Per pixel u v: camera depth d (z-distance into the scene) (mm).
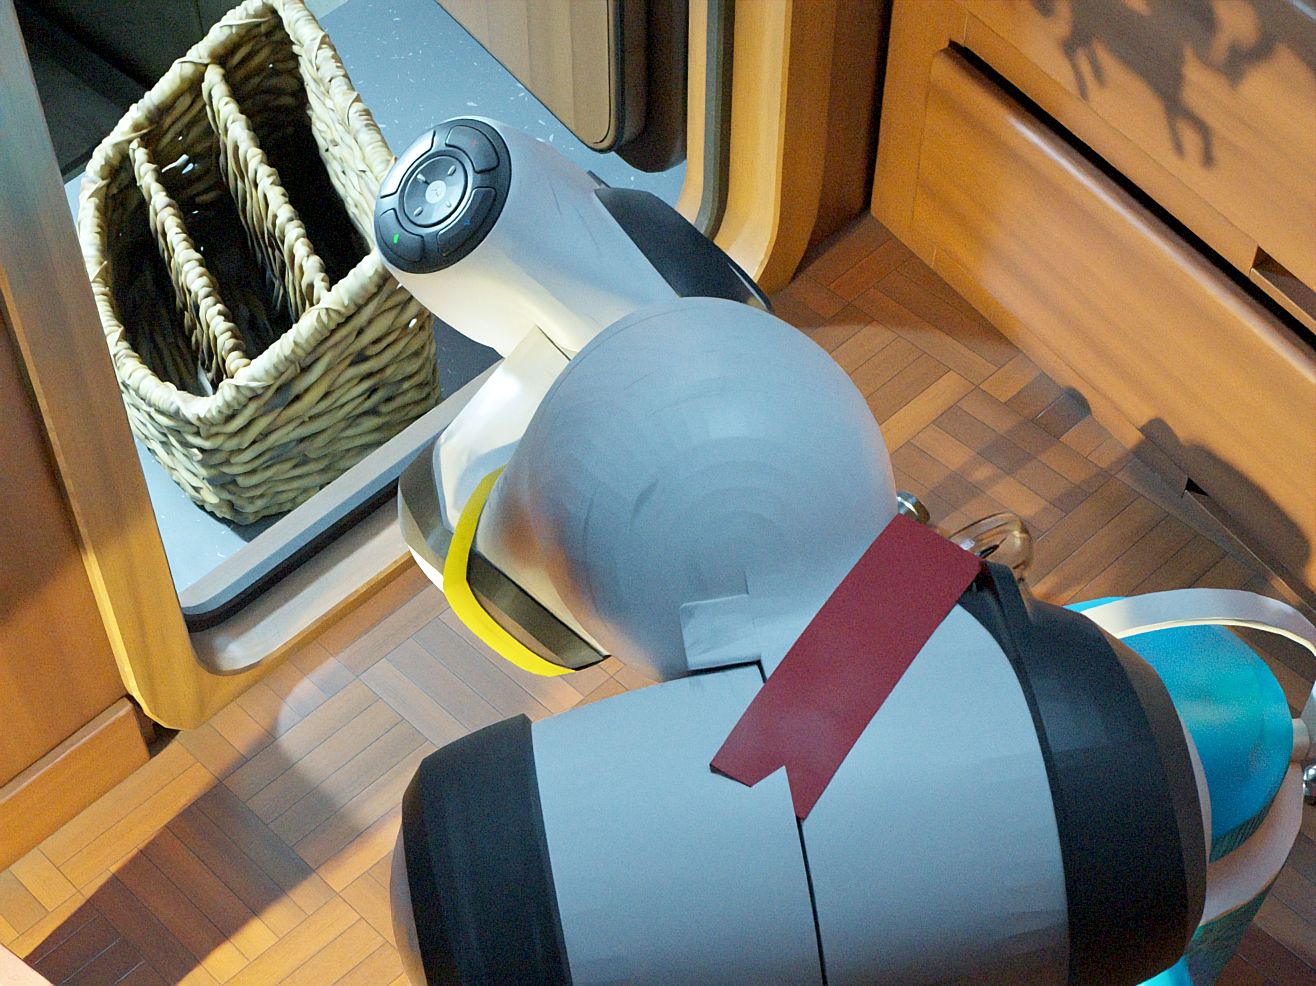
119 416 1243
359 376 1730
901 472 1522
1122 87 1287
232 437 1741
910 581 588
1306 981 1284
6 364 1177
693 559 595
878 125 1590
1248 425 1339
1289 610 1041
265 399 1712
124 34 2794
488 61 2095
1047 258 1443
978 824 549
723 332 638
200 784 1472
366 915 1402
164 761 1486
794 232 1585
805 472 589
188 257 1791
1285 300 1281
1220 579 1438
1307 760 1360
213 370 1807
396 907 604
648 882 561
